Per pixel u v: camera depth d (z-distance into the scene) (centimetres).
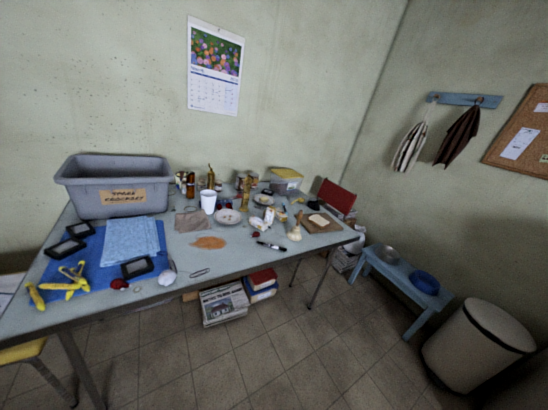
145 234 76.6
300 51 127.9
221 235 88.4
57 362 93.9
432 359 123.2
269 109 136.3
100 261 63.8
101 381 91.3
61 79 82.9
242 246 84.8
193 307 130.5
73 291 52.9
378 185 181.8
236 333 121.7
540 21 102.0
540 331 109.2
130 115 99.9
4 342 42.9
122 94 94.7
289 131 153.3
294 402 98.7
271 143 150.3
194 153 124.9
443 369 117.3
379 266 153.4
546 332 107.5
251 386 100.8
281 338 124.6
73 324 49.1
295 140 160.5
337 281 178.2
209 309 120.6
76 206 74.7
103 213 80.5
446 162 134.7
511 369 119.5
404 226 165.2
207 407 90.9
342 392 106.3
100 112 93.8
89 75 86.3
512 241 115.5
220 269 71.4
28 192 94.4
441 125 139.5
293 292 157.6
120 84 92.7
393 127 166.9
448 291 138.1
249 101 126.7
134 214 87.4
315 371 112.4
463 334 109.3
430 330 152.4
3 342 42.8
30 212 98.3
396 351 132.3
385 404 105.5
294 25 118.6
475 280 130.3
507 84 112.8
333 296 162.3
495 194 119.8
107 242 68.7
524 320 113.8
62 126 89.6
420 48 146.7
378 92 175.5
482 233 125.9
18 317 46.5
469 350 106.4
